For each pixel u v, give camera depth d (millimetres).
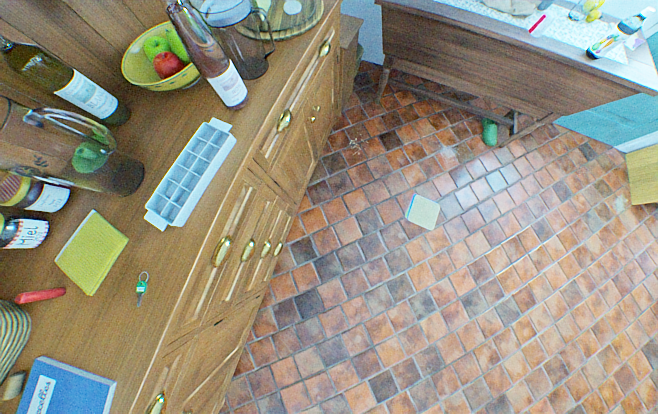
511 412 977
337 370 1064
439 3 784
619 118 1268
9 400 309
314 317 1151
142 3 493
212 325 597
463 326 1123
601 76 709
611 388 989
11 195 337
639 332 1073
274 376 1055
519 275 1200
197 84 529
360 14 1350
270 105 502
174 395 482
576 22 771
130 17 481
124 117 501
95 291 373
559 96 906
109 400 312
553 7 800
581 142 1489
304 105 767
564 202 1341
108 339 347
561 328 1098
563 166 1423
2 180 347
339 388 1036
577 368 1034
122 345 344
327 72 885
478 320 1128
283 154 740
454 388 1025
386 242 1274
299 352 1095
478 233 1283
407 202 1348
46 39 355
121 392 321
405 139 1484
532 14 722
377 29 1414
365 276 1222
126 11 467
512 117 1395
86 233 401
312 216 1325
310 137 994
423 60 1056
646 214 1304
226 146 445
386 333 1122
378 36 1464
